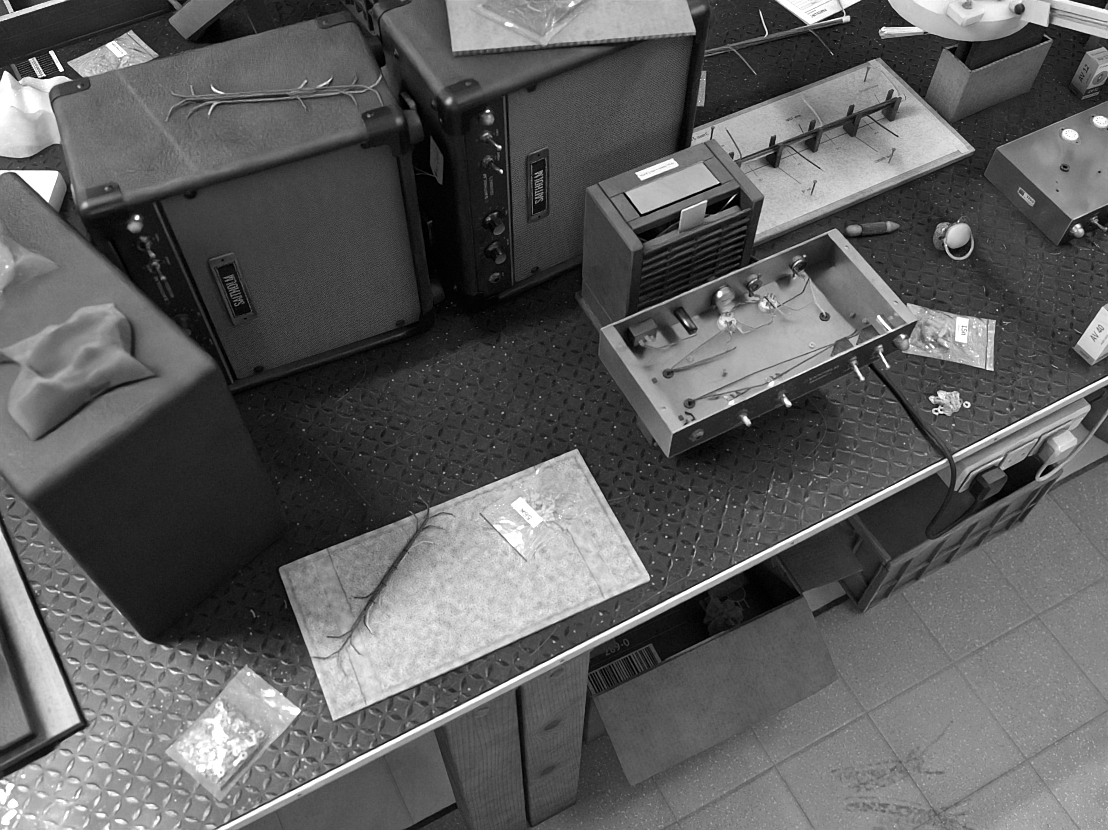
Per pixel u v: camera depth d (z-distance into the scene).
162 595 1.074
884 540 2.110
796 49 1.628
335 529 1.191
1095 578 2.086
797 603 1.779
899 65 1.609
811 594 2.066
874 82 1.570
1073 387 1.297
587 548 1.175
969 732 1.924
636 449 1.248
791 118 1.529
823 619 2.038
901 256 1.407
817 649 1.773
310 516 1.199
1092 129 1.465
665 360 1.177
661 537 1.187
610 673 1.842
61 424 0.886
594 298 1.307
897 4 1.326
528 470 1.227
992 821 1.842
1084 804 1.858
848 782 1.876
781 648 1.761
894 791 1.868
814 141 1.478
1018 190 1.439
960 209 1.453
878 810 1.851
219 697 1.089
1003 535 2.135
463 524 1.190
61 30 1.603
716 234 1.195
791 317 1.209
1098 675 1.982
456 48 1.097
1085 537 2.133
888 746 1.910
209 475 1.010
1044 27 1.488
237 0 1.505
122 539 0.970
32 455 0.870
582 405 1.280
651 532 1.190
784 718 1.936
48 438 0.878
